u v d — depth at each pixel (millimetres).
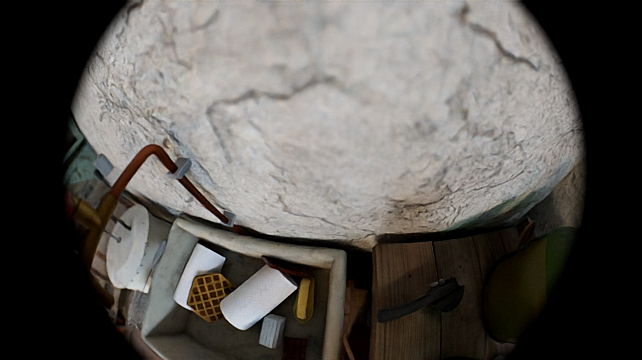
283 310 379
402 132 127
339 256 341
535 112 67
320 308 389
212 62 86
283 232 368
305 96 115
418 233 340
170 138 168
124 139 149
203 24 59
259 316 303
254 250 363
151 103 107
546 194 158
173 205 403
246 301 305
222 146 164
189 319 283
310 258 345
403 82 92
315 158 164
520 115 81
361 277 545
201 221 451
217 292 343
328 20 65
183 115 124
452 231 337
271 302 328
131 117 123
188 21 54
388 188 196
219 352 225
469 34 52
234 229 349
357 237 362
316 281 453
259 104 123
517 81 60
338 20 65
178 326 226
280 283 355
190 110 119
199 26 59
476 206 231
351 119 126
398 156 152
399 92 99
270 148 168
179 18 50
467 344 110
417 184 181
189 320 280
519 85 61
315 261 367
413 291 232
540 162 110
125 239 241
